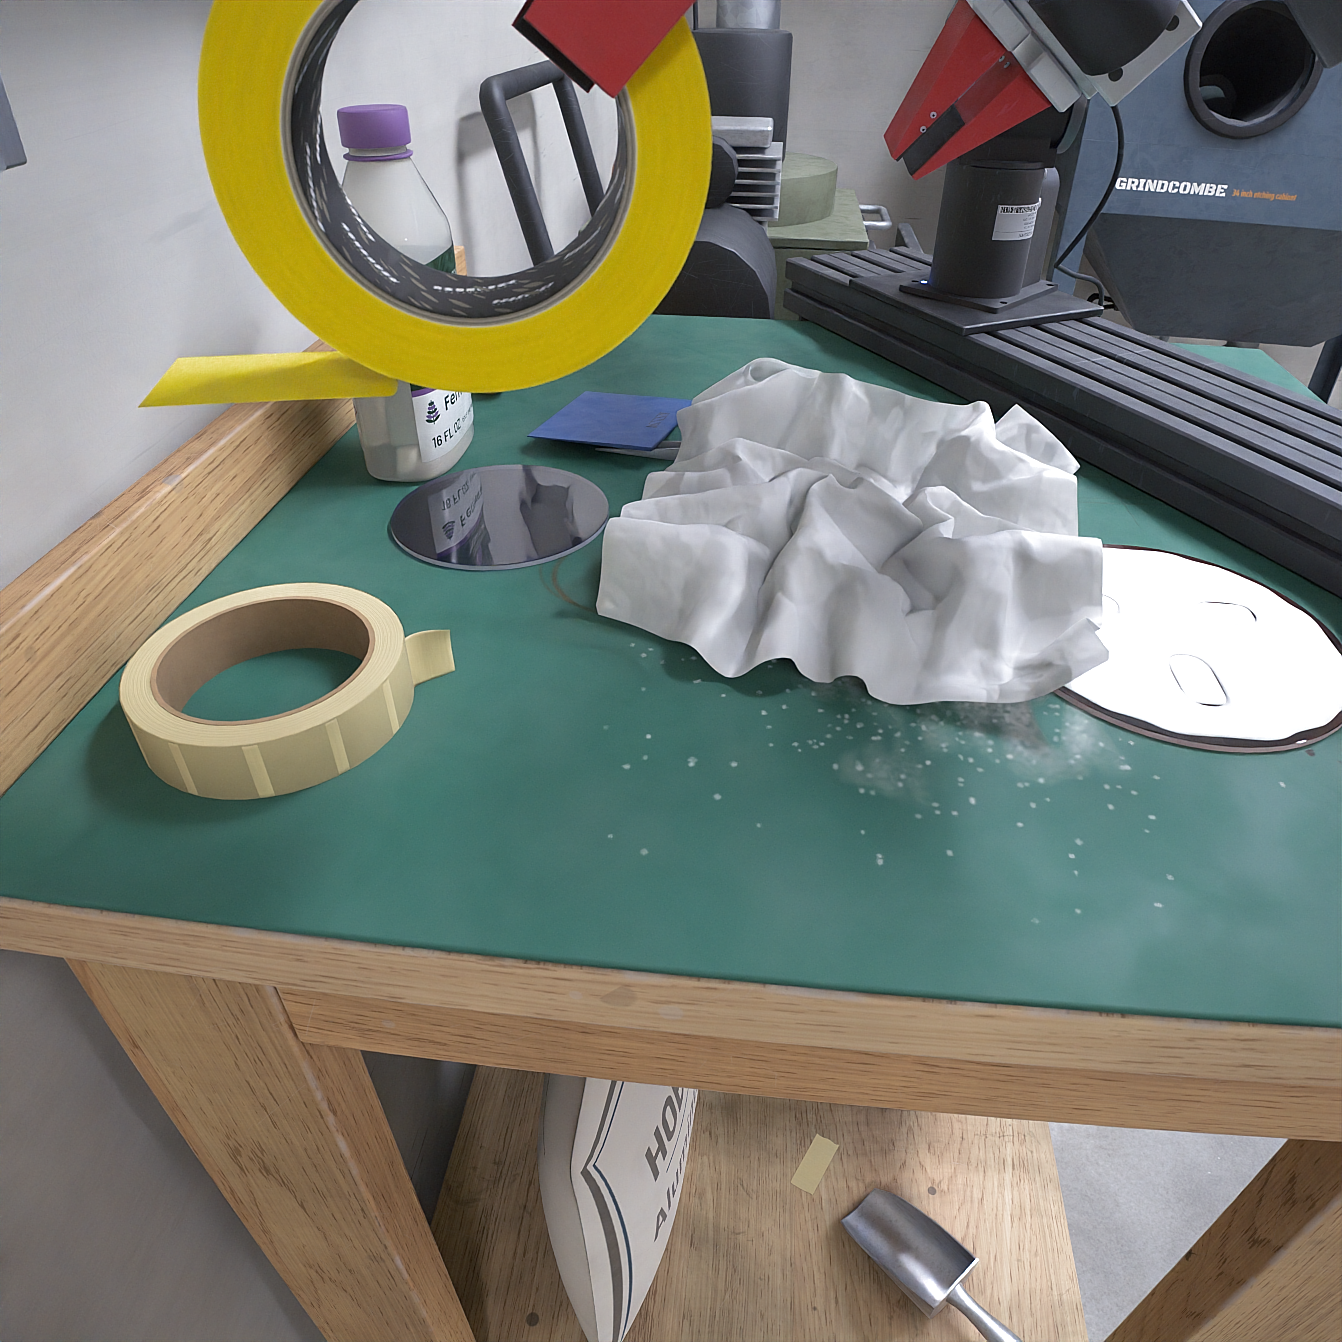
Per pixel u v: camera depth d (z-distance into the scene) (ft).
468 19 2.605
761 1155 2.969
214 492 1.400
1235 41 4.450
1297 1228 1.268
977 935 0.890
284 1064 1.251
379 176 1.415
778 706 1.166
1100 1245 3.207
